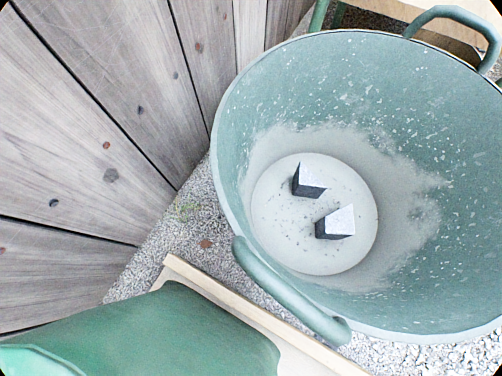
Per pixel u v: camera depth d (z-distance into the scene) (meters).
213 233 0.520
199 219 0.533
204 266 0.493
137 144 0.314
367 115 0.445
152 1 0.233
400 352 0.431
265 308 0.462
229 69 0.448
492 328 0.186
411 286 0.303
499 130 0.295
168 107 0.337
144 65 0.262
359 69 0.377
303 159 0.584
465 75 0.308
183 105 0.369
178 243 0.512
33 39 0.161
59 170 0.227
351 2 0.395
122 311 0.184
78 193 0.261
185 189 0.560
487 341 0.429
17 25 0.148
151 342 0.158
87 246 0.316
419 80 0.352
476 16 0.267
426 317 0.221
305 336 0.400
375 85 0.392
